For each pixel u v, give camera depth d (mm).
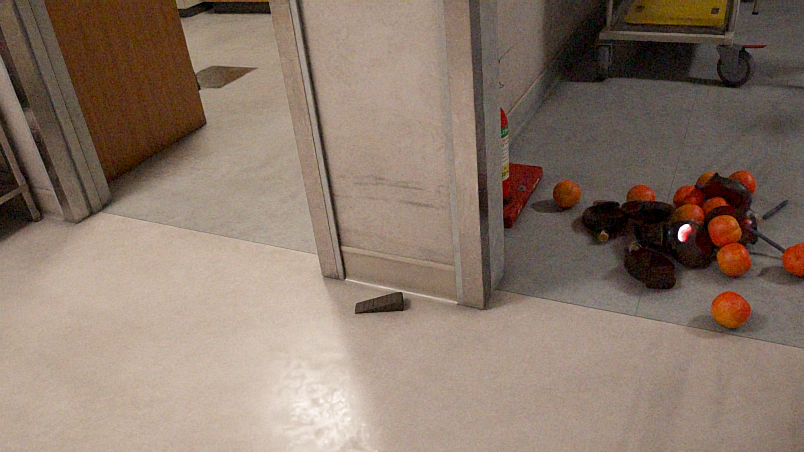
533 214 2050
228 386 1542
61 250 2155
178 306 1829
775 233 1834
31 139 2168
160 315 1801
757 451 1241
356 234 1760
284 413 1453
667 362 1464
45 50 2077
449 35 1348
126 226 2248
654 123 2520
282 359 1603
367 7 1411
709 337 1516
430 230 1645
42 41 2062
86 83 2399
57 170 2198
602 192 2121
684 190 1923
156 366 1625
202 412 1479
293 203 2266
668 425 1318
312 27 1495
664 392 1392
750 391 1367
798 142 2277
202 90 3396
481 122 1461
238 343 1670
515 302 1698
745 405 1338
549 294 1711
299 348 1631
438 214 1609
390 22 1406
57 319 1832
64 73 2167
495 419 1380
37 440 1451
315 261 1951
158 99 2718
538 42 2685
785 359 1432
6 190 2262
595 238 1905
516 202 2038
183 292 1883
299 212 2208
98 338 1742
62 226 2296
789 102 2566
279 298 1814
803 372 1394
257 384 1538
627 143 2398
